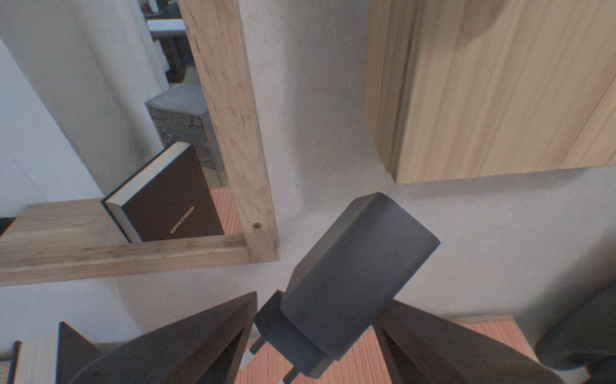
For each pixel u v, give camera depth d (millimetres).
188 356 76
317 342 108
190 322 97
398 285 108
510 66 135
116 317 424
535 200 323
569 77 140
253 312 133
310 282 110
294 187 289
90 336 456
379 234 108
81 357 266
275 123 243
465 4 117
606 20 124
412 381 101
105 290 380
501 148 164
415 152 162
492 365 68
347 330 107
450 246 367
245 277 381
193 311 428
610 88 145
